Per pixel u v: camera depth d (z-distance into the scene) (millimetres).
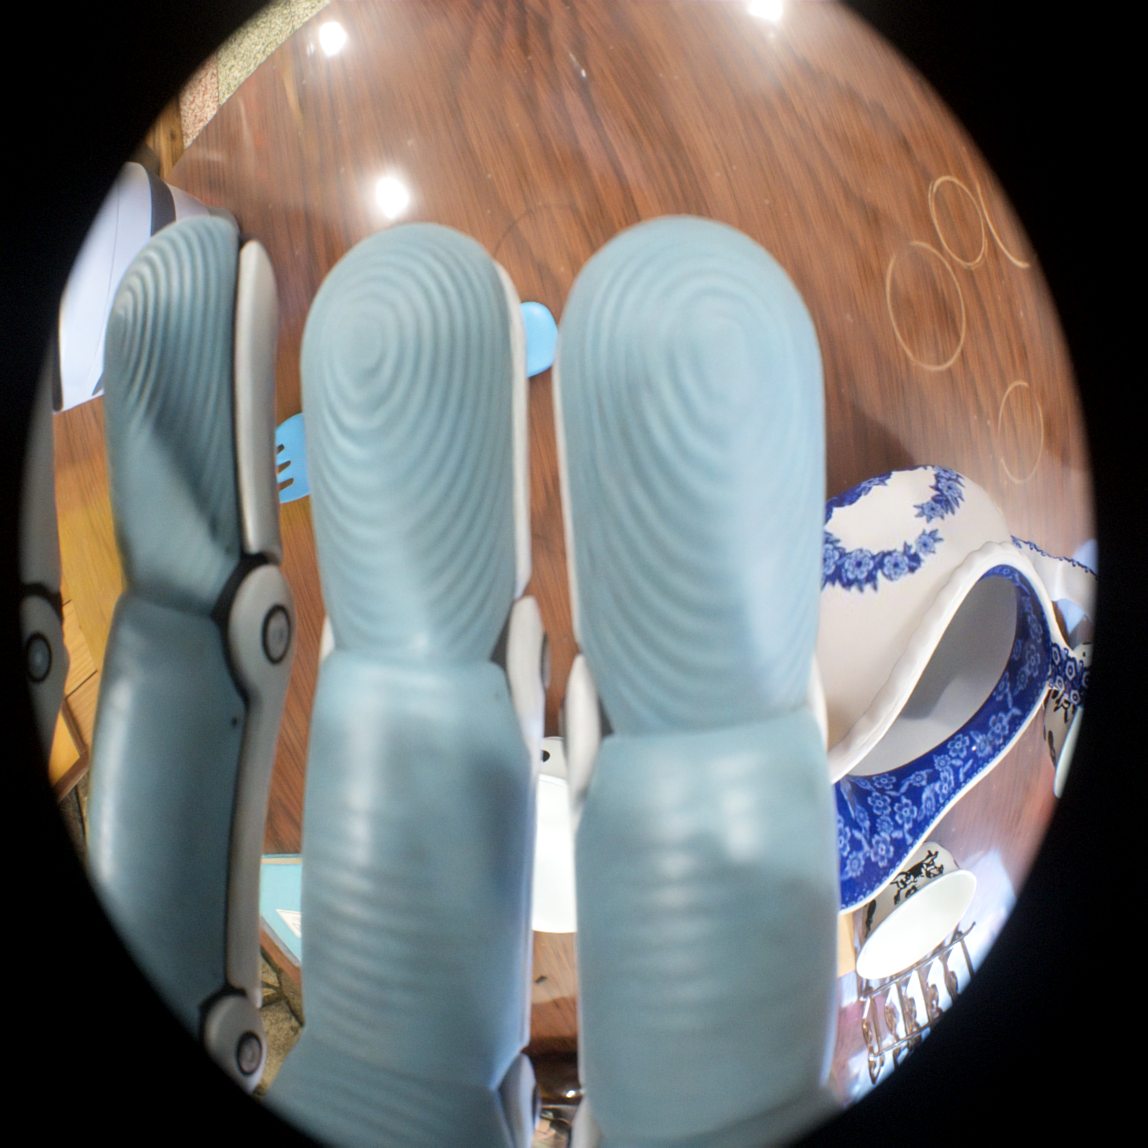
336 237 180
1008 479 156
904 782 120
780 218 152
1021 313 131
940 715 137
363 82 156
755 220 155
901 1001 226
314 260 184
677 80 142
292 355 198
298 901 309
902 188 134
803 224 151
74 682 479
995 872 219
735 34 129
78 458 250
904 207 137
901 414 163
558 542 203
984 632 140
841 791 113
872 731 86
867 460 172
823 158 140
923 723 141
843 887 102
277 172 173
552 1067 312
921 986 223
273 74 155
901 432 165
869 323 156
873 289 152
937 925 184
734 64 134
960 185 123
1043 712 180
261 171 173
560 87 150
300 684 250
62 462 258
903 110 120
